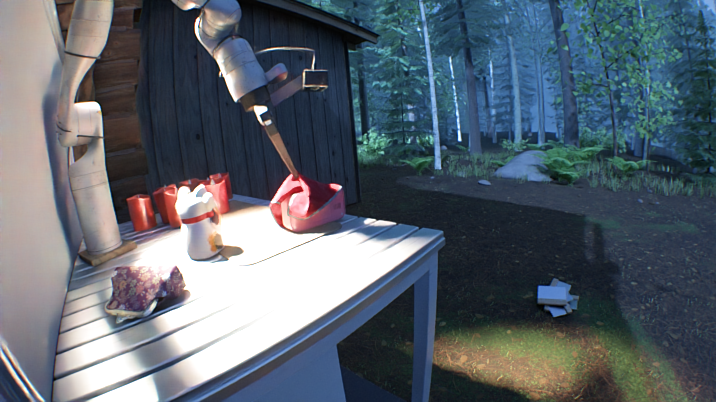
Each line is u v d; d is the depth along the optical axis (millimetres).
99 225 450
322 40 2950
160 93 1854
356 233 533
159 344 234
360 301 334
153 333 251
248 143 2487
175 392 176
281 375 263
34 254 216
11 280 136
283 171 2800
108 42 803
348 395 657
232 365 216
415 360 564
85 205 425
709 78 2015
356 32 2992
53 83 417
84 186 420
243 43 450
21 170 214
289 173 2869
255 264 429
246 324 280
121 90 902
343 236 535
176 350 229
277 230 577
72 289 328
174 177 2040
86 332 229
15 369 79
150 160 1878
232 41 437
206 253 452
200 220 449
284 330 267
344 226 580
